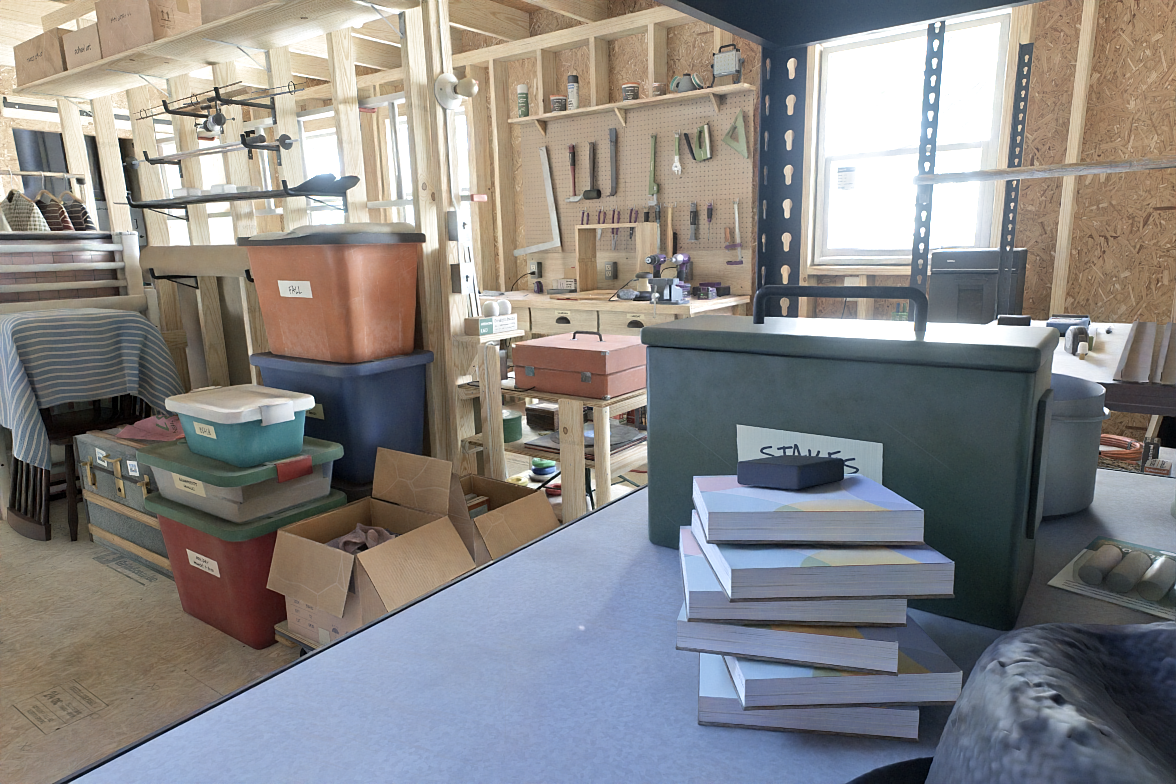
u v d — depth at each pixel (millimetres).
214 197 3091
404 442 2731
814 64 3724
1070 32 3231
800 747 355
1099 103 3213
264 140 3024
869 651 349
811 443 497
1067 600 489
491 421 2650
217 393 2485
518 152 5105
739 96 3951
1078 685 202
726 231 4079
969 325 510
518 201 5181
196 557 2459
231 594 2362
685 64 4276
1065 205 3223
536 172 4834
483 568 557
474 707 391
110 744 1957
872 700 355
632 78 4492
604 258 4644
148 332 3437
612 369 2410
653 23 4198
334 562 1965
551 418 2841
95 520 3188
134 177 8041
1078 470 608
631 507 671
